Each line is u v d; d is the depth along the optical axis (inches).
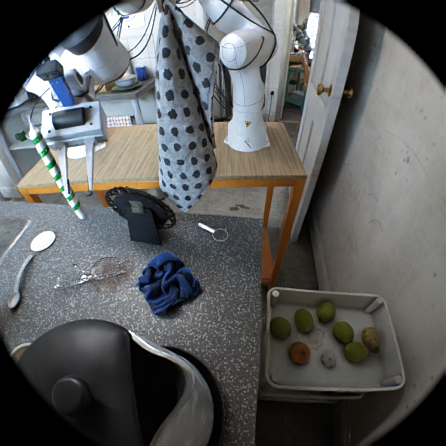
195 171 14.81
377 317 26.98
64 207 22.24
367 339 24.01
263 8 110.68
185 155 13.94
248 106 28.91
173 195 16.35
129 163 31.24
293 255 62.02
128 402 4.66
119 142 36.00
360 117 39.11
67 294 15.55
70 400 3.85
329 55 40.10
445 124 18.80
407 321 23.36
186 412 6.13
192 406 6.75
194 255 18.11
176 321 14.47
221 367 12.61
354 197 40.77
